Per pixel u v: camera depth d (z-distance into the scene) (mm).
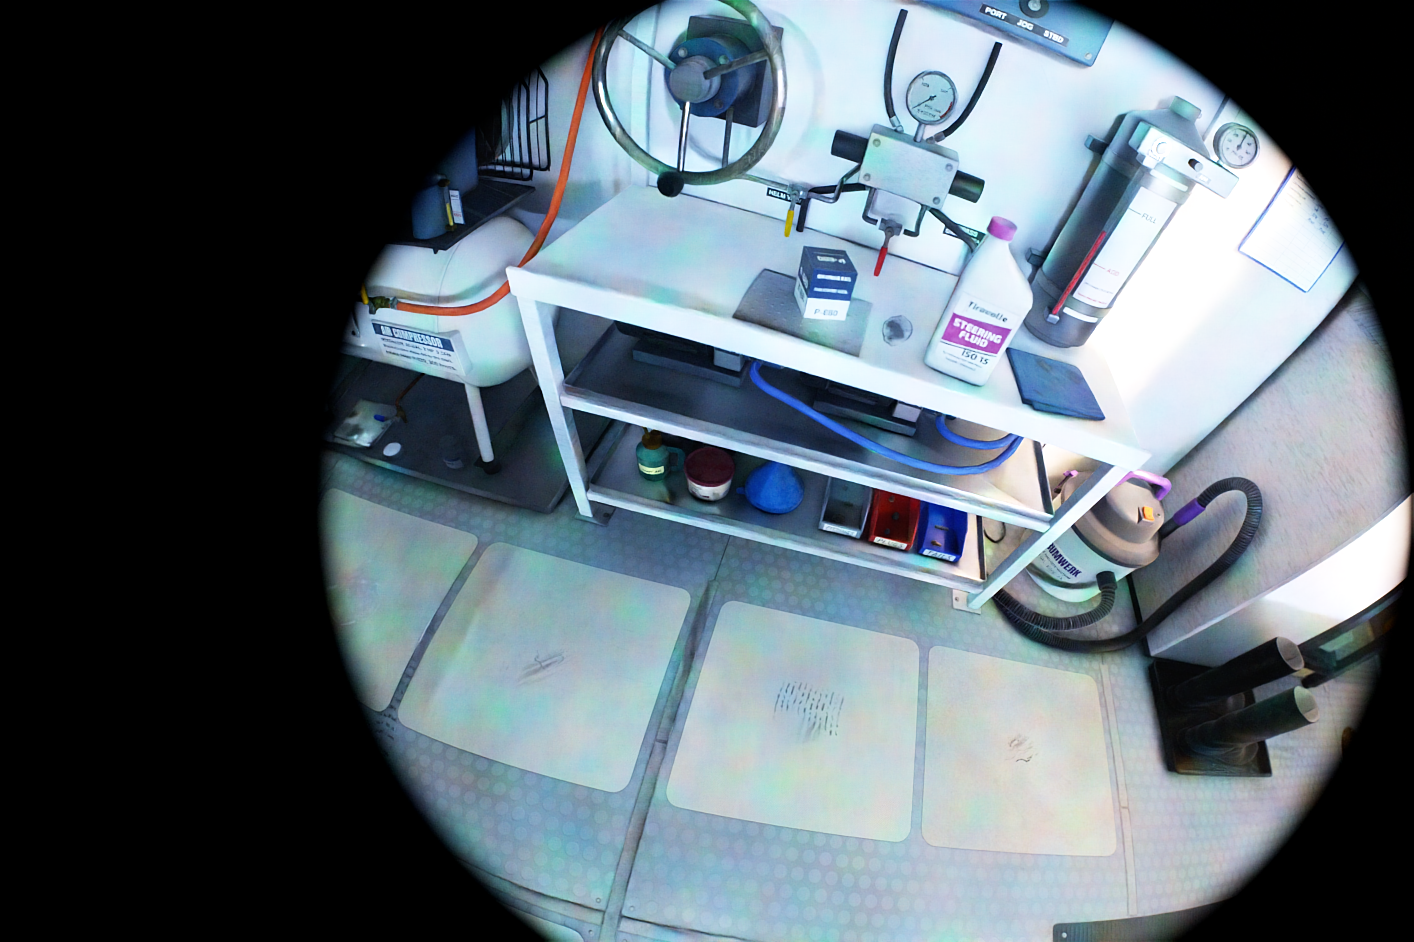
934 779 978
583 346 1264
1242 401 1160
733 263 790
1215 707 1229
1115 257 753
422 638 851
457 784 727
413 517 984
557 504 1118
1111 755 1112
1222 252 885
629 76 752
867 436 966
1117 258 754
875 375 700
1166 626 1268
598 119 815
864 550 1158
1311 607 1017
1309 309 934
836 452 915
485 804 726
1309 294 907
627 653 964
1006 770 1027
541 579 999
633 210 822
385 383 1148
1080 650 1247
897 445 974
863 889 821
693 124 807
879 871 846
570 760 816
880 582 1238
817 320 745
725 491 1123
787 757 930
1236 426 1192
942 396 717
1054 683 1193
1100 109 717
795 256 860
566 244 706
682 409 874
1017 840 939
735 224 880
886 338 772
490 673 858
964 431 1062
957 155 782
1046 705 1150
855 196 892
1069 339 888
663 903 724
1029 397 770
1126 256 750
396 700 765
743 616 1082
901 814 919
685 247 784
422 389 1175
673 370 929
